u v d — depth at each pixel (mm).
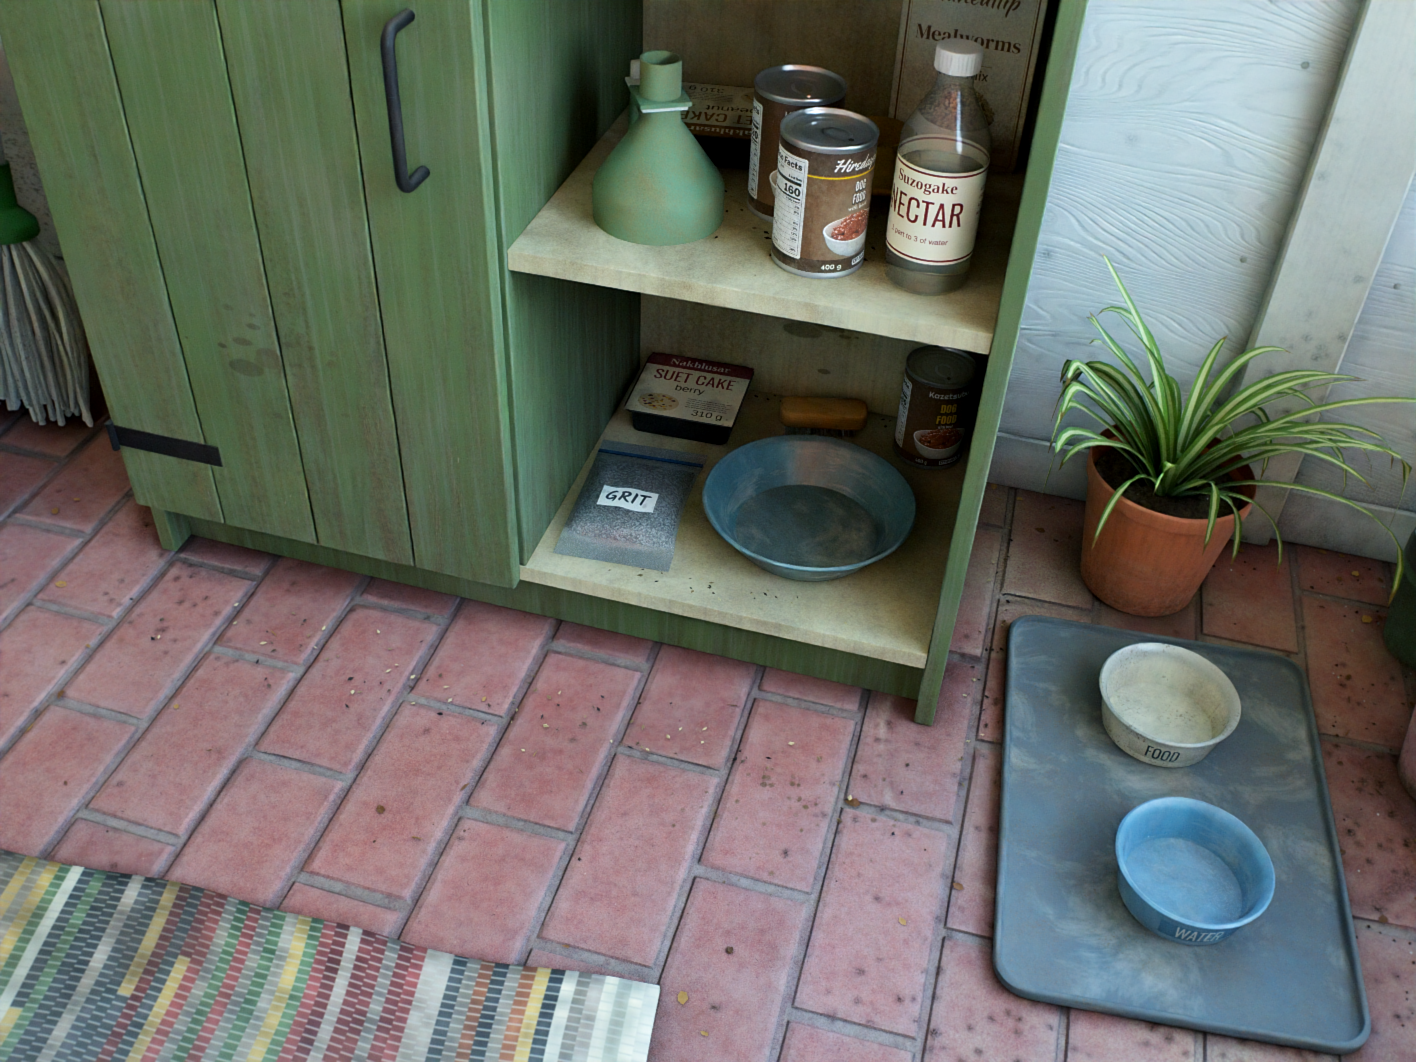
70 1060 961
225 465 1266
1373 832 1176
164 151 1055
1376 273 1275
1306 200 1226
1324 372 1286
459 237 1030
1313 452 1228
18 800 1147
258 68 984
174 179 1069
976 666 1322
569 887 1106
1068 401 1209
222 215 1079
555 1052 982
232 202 1068
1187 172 1266
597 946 1064
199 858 1110
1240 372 1365
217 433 1242
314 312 1117
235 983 1013
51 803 1146
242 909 1064
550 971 1034
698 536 1314
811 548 1297
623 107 1273
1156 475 1315
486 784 1184
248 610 1340
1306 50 1167
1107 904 1104
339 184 1029
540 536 1295
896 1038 1013
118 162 1074
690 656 1316
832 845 1149
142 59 1006
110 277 1156
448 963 1035
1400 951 1082
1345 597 1420
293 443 1222
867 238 1093
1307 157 1225
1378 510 1428
